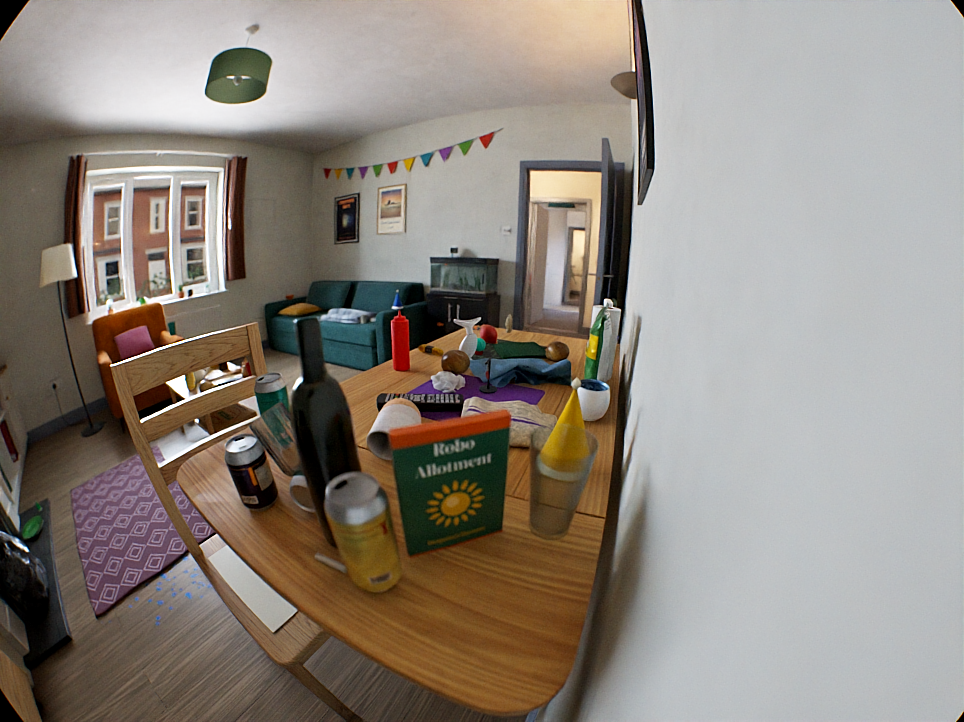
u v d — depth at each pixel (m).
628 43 1.349
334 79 1.858
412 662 0.237
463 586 0.338
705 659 0.071
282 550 0.347
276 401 0.536
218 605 0.717
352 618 0.276
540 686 0.216
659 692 0.088
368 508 0.278
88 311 1.428
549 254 6.978
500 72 1.976
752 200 0.112
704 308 0.200
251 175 2.904
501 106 2.644
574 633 0.274
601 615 0.317
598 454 0.620
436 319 3.245
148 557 0.746
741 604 0.069
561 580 0.347
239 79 1.054
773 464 0.081
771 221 0.094
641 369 0.585
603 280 2.174
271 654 0.366
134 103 0.978
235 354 0.676
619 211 2.623
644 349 0.580
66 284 1.126
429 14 1.213
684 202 0.277
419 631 0.274
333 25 1.163
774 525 0.069
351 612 0.284
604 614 0.302
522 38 1.484
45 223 0.788
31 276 0.774
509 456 0.612
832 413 0.054
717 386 0.156
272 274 3.604
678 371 0.264
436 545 0.386
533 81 2.094
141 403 1.624
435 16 1.238
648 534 0.237
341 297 3.660
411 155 3.194
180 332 2.476
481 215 3.129
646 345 0.555
